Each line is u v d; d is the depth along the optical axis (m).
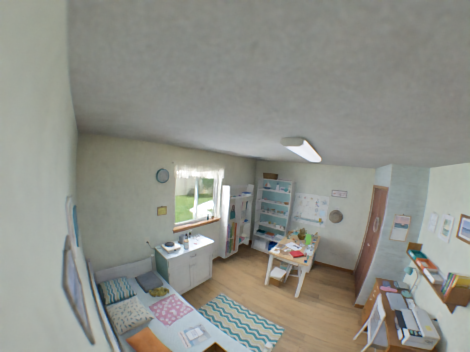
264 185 4.142
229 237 3.660
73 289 0.305
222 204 3.270
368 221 2.560
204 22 0.224
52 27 0.091
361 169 2.728
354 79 0.333
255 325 1.633
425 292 0.787
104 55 0.269
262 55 0.324
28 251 0.111
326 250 3.134
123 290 1.310
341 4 0.136
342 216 2.938
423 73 0.187
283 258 2.334
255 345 1.307
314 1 0.147
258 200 3.950
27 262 0.100
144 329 0.936
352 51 0.236
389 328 0.721
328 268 3.008
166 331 1.038
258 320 1.724
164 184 2.199
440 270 0.695
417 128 0.465
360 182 2.743
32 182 0.158
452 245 0.636
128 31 0.214
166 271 1.895
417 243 1.198
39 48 0.086
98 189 1.443
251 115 0.798
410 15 0.092
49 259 0.192
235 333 1.487
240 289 2.409
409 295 0.993
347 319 1.524
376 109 0.456
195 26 0.233
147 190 1.984
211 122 0.983
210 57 0.344
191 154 2.549
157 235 2.146
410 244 1.261
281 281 2.594
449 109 0.237
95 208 1.419
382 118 0.510
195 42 0.284
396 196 1.552
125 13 0.164
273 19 0.207
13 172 0.093
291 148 1.288
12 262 0.067
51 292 0.147
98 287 1.319
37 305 0.086
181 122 1.001
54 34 0.107
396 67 0.220
